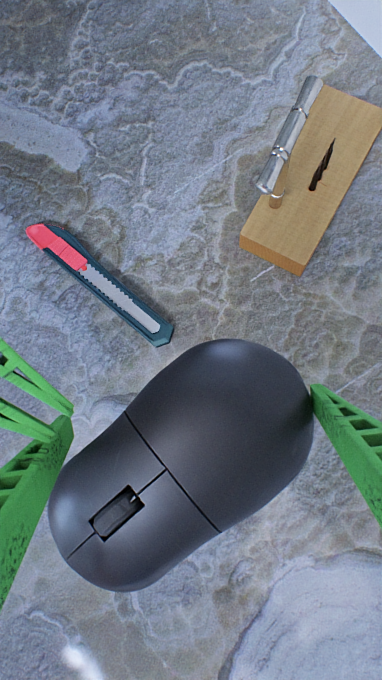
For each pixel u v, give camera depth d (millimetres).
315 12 492
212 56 493
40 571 421
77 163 485
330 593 399
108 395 442
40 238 464
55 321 459
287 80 482
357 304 438
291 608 400
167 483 174
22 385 159
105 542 180
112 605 411
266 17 495
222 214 463
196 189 470
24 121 498
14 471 156
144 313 444
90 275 455
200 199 468
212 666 397
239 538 412
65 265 457
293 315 441
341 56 481
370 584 398
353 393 425
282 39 490
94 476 181
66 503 185
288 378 188
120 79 497
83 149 487
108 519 173
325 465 416
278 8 496
